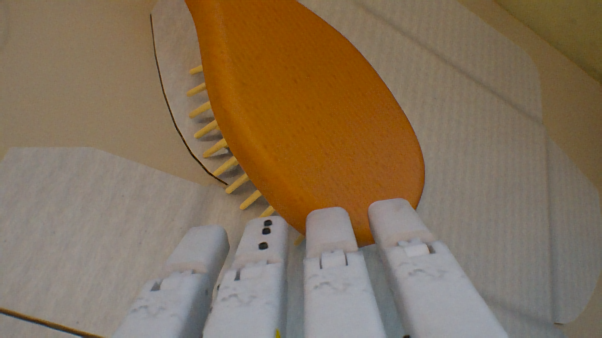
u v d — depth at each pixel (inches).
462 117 11.19
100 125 6.85
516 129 12.22
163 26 7.85
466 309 2.96
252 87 6.12
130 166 6.75
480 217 10.25
